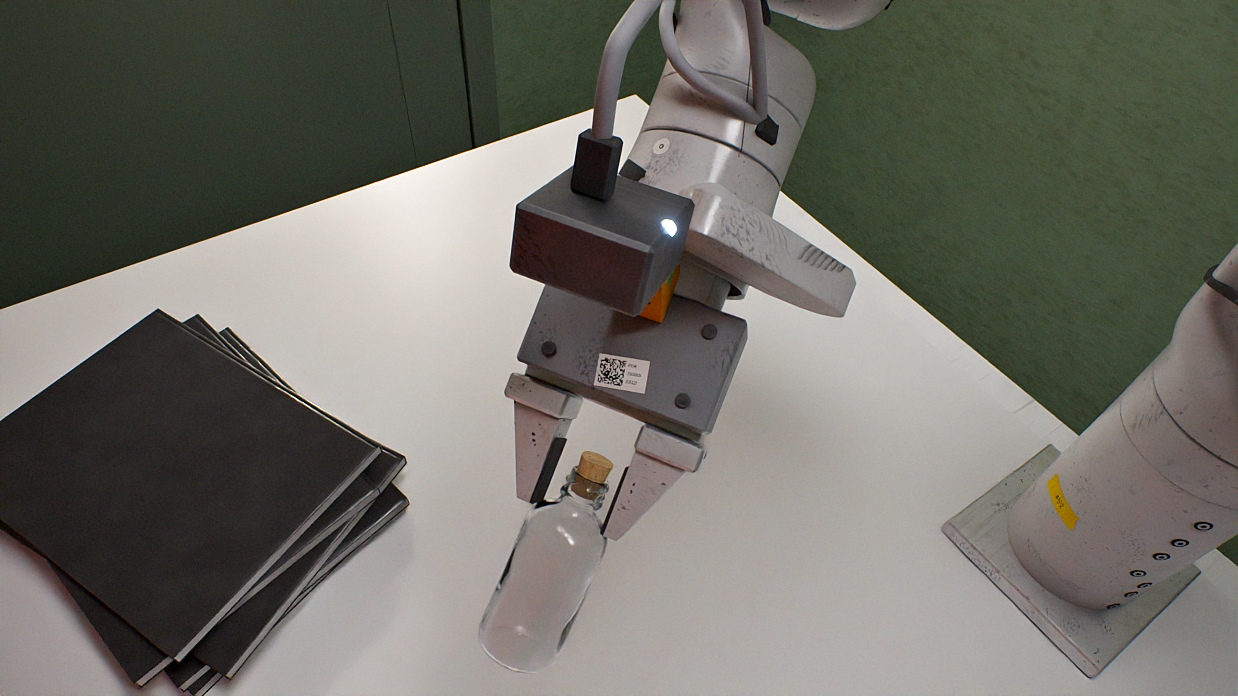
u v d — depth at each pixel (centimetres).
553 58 135.2
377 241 71.1
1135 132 89.9
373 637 48.1
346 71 113.2
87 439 51.0
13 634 47.1
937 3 105.7
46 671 45.9
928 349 65.9
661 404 31.3
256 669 46.5
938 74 109.9
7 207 101.2
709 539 53.5
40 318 63.2
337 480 50.0
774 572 52.2
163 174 109.3
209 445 51.1
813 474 57.3
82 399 53.0
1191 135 85.0
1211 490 38.8
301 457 50.9
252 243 70.1
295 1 102.6
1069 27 91.8
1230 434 36.5
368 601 49.5
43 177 101.0
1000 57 100.8
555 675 47.2
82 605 44.9
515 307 66.6
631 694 46.7
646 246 20.1
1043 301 109.3
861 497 56.3
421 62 118.7
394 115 122.6
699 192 26.4
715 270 31.1
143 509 48.0
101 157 103.2
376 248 70.5
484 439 57.9
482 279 68.6
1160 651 50.0
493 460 56.7
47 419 51.8
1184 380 38.0
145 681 43.2
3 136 95.3
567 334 32.4
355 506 49.9
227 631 45.2
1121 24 86.8
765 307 68.1
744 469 57.3
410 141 127.6
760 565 52.5
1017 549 52.0
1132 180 92.3
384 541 52.2
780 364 64.0
